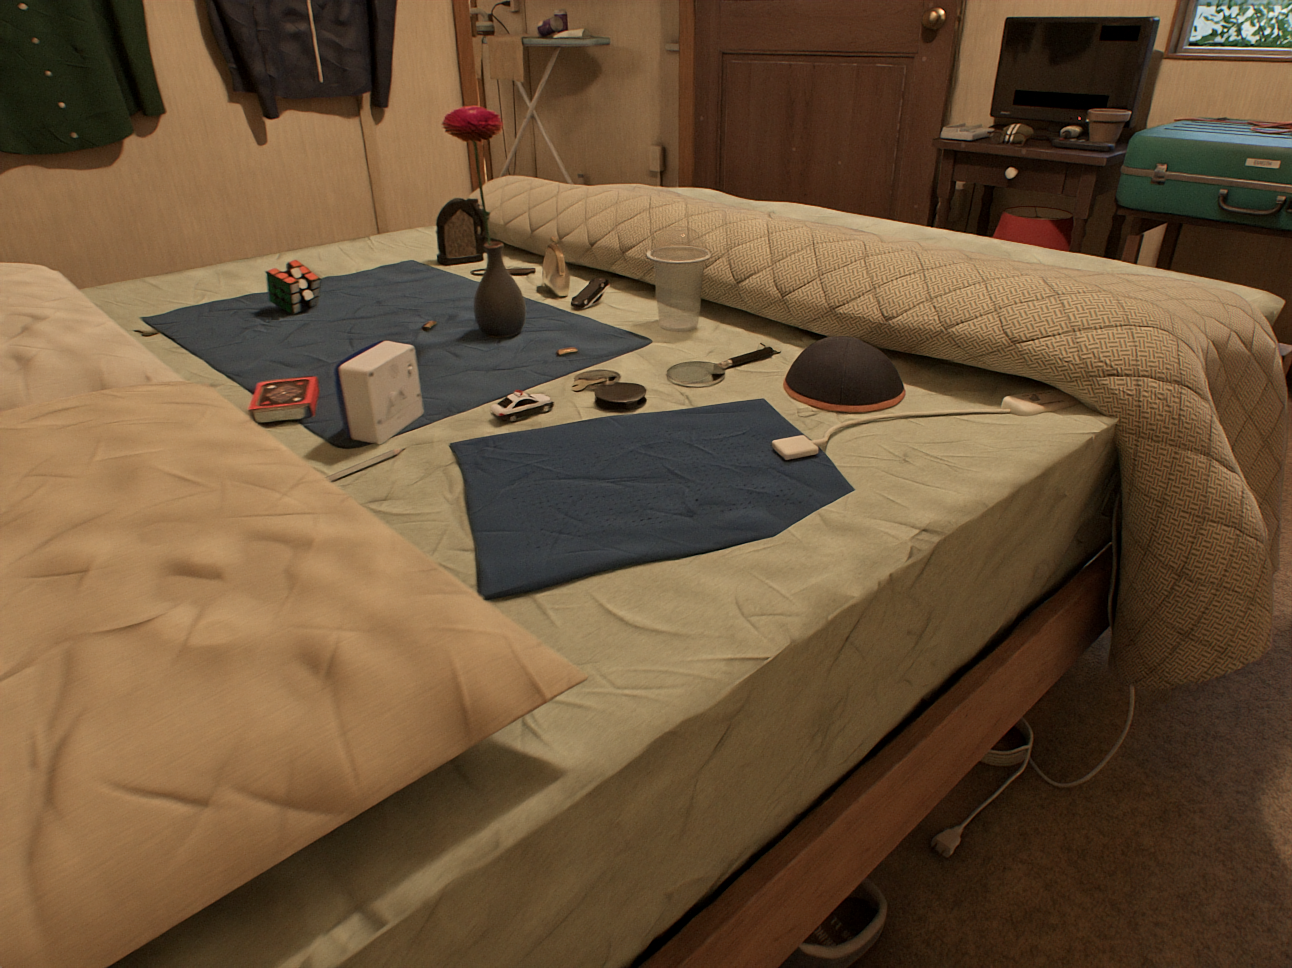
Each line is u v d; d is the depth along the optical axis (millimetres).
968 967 1032
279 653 477
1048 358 985
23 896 370
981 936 1066
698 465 918
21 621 480
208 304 1450
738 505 842
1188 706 1406
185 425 725
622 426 1002
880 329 1139
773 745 669
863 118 3050
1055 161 2566
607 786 527
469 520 832
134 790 406
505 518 826
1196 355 1009
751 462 922
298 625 496
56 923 372
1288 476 2071
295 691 461
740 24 3188
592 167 4654
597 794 522
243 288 1518
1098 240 2891
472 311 1396
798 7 3035
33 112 2038
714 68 3318
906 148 2995
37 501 591
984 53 2963
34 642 466
